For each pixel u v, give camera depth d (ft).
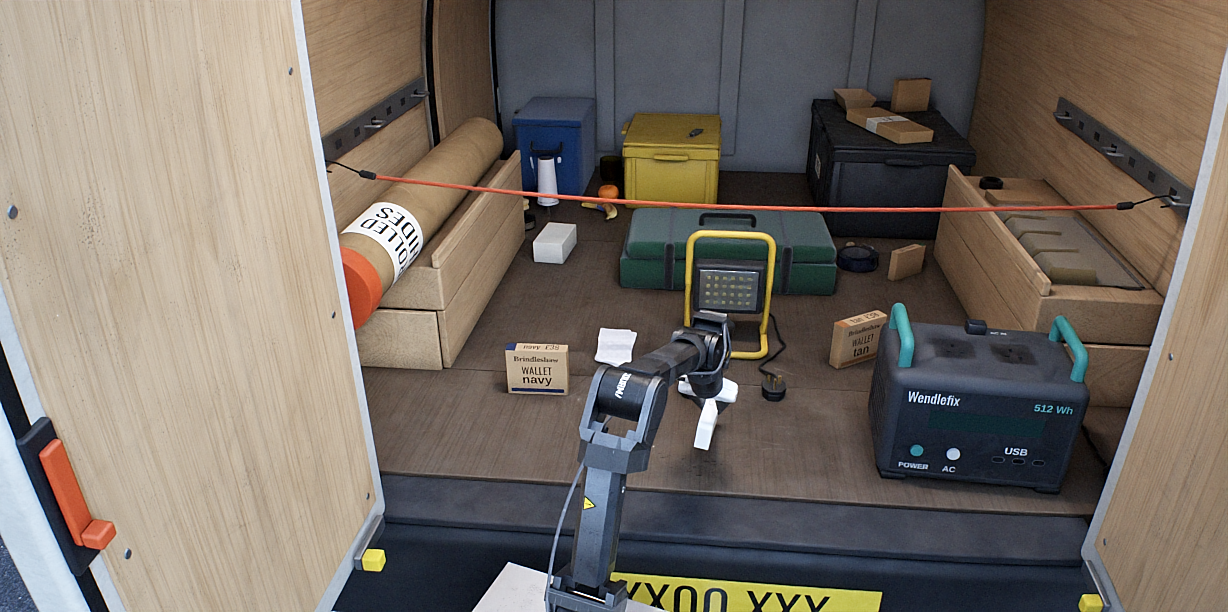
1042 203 6.758
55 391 2.008
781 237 6.973
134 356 2.353
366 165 6.327
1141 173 5.444
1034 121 7.567
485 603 3.914
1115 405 5.460
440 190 5.889
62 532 2.015
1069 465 4.907
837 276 7.325
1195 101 4.650
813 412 5.406
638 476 4.802
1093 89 6.246
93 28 2.042
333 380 3.728
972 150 7.637
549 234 7.656
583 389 5.636
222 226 2.793
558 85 9.816
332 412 3.734
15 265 1.840
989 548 4.317
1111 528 3.831
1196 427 3.145
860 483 4.762
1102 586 3.836
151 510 2.449
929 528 4.460
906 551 4.308
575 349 6.129
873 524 4.488
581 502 3.191
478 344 6.189
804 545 4.350
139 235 2.347
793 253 6.806
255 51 2.919
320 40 5.287
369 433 4.235
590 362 5.960
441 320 5.702
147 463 2.428
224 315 2.835
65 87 1.962
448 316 5.765
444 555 4.576
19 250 1.850
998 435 4.549
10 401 1.846
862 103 8.835
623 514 4.544
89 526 2.065
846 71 9.428
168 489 2.540
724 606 4.530
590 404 3.225
